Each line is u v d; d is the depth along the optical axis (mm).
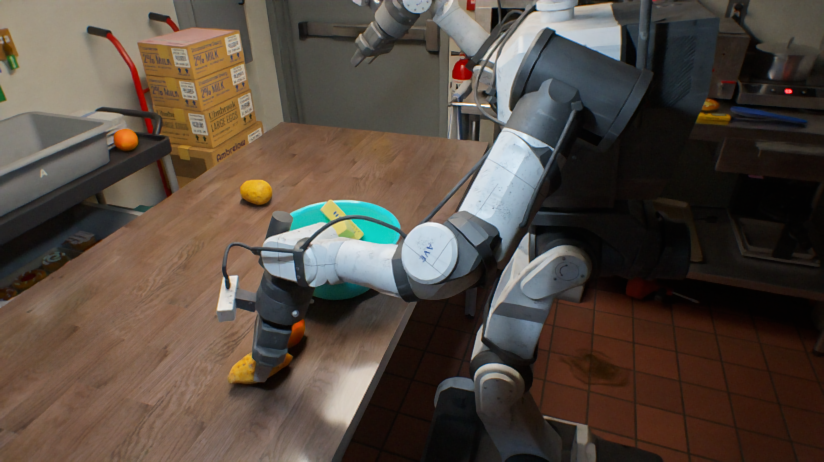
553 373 1961
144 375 949
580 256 927
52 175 1462
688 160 2384
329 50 2866
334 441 818
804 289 1880
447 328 2193
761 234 2157
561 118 615
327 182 1616
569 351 2056
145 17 2191
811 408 1791
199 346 1010
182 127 2011
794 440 1688
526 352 1124
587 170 820
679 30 697
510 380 1116
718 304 2270
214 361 974
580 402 1842
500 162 635
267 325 844
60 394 917
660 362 1992
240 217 1442
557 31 738
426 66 2715
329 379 928
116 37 2074
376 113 2957
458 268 626
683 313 2227
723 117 1705
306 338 1020
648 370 1960
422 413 1822
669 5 797
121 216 1811
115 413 877
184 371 955
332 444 813
